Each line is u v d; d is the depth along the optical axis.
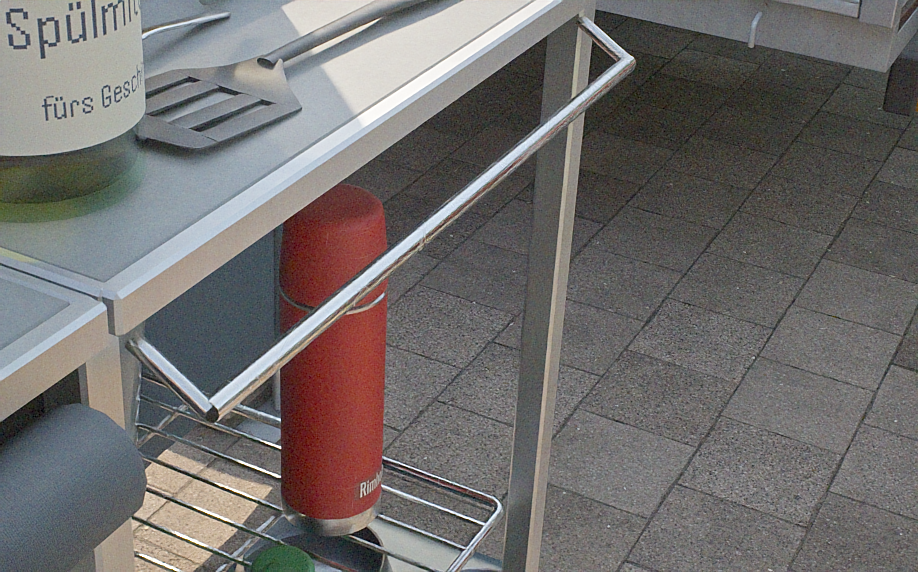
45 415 0.509
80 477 0.486
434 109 0.708
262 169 0.612
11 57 0.524
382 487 1.077
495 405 1.877
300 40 0.713
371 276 0.633
